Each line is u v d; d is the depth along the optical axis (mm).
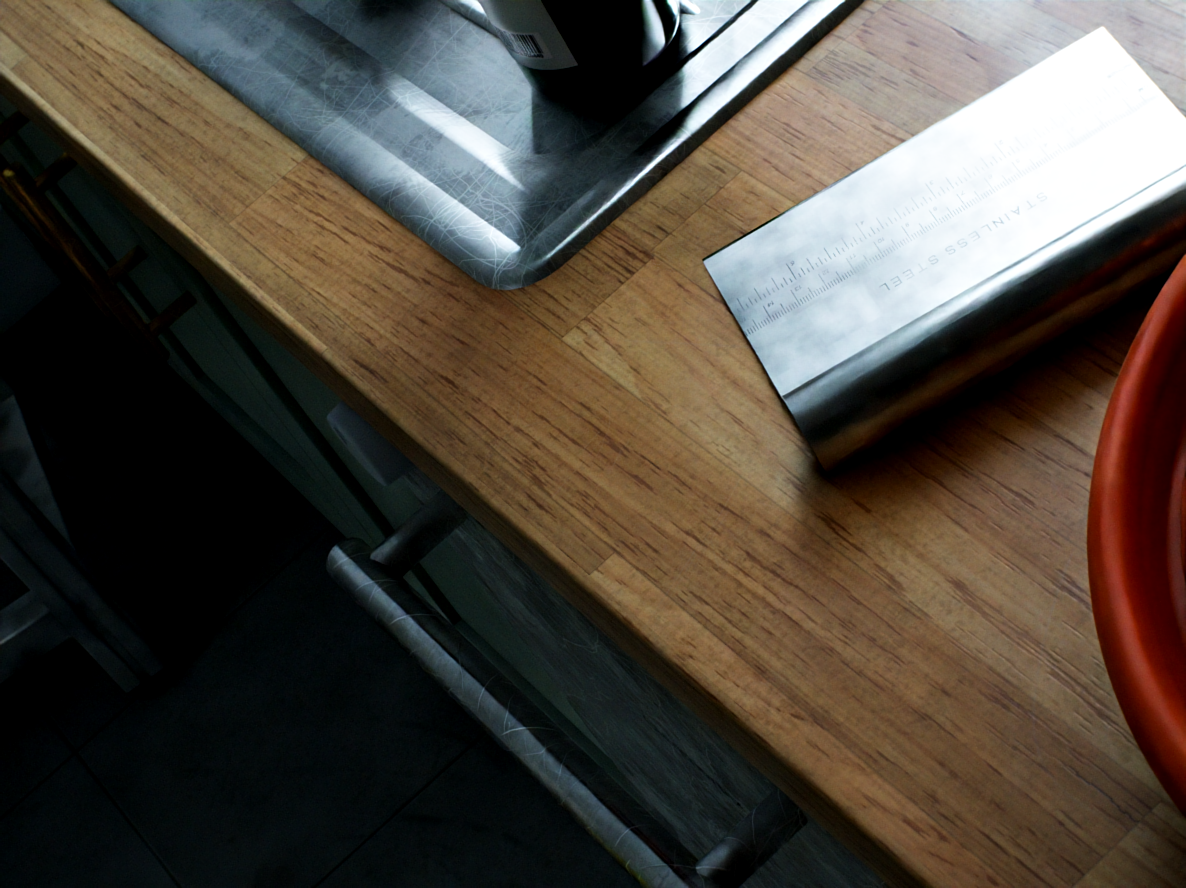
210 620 2253
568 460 841
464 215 936
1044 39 873
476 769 2023
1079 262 768
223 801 2112
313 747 2108
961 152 853
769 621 764
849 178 868
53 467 2295
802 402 776
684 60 942
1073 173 825
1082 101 845
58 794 2196
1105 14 868
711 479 809
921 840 694
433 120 981
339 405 1081
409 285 929
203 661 2224
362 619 2177
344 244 960
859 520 774
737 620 769
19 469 2263
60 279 2638
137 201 1052
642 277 881
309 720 2129
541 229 915
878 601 752
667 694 1061
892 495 775
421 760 2052
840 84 902
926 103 877
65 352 2585
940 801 700
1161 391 691
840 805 713
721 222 882
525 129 965
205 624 2252
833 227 856
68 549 2132
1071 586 727
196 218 1009
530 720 1067
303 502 2299
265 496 2325
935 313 777
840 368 779
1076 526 739
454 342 900
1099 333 781
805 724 735
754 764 779
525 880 1935
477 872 1958
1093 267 767
